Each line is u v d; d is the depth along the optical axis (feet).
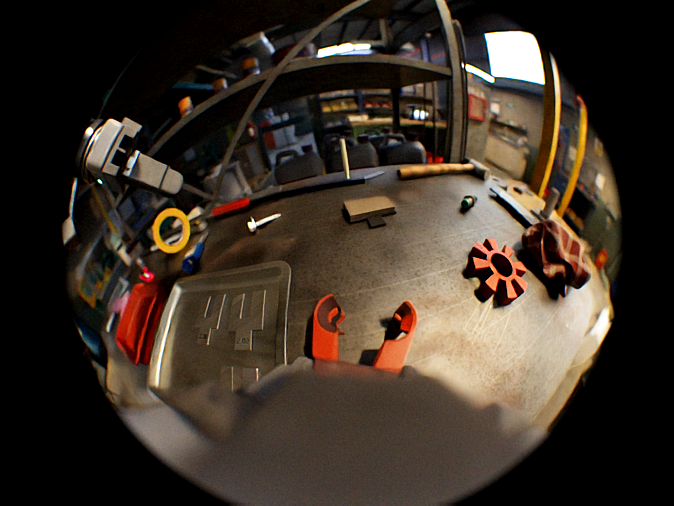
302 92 1.676
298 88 1.395
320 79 1.193
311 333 0.462
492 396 0.181
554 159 3.098
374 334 0.435
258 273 0.610
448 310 0.435
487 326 0.350
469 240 0.626
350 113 10.403
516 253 0.502
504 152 7.312
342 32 8.945
